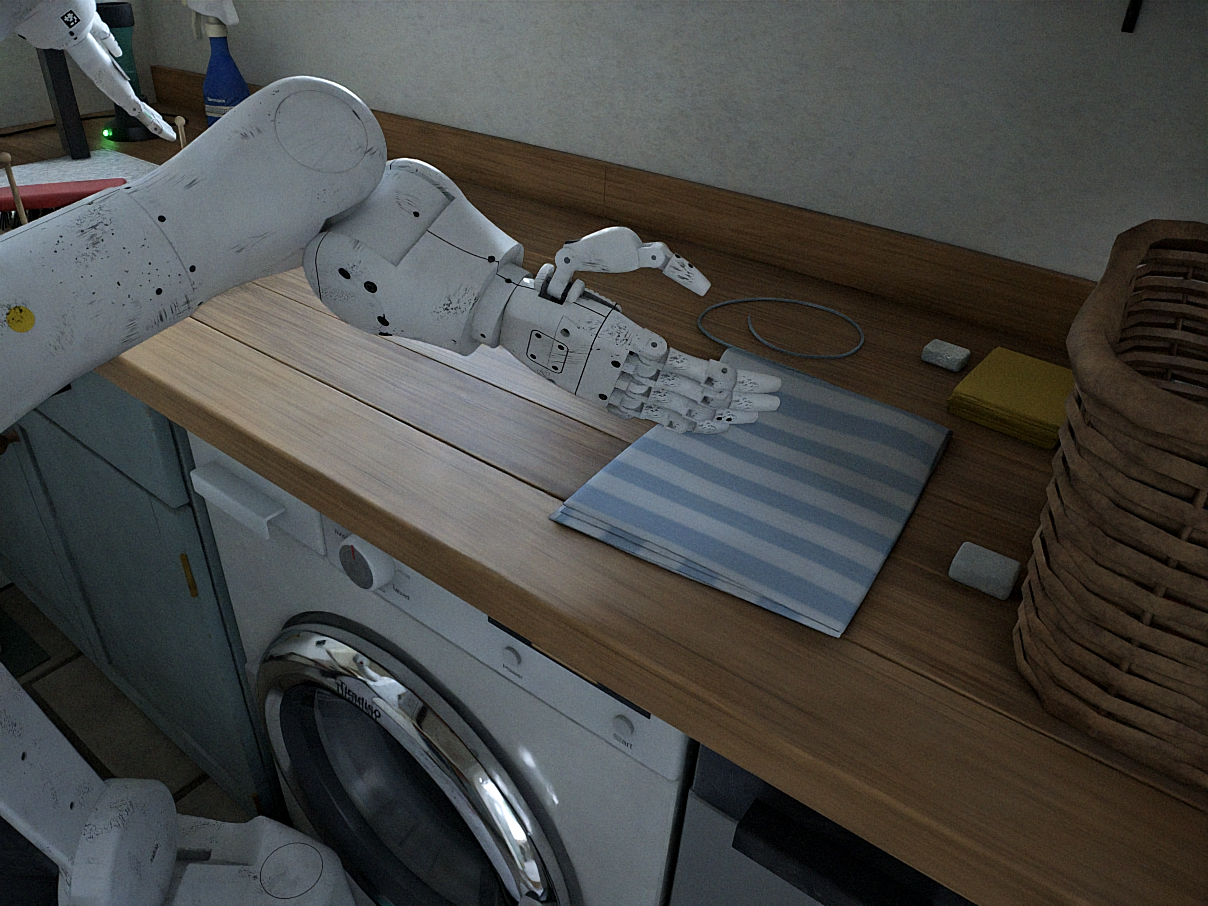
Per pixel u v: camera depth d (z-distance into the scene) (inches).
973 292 34.23
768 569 20.49
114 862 29.58
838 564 20.86
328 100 19.53
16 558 60.40
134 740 57.20
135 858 31.16
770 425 26.44
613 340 19.92
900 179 34.88
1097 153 30.15
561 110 43.65
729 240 40.06
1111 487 14.21
